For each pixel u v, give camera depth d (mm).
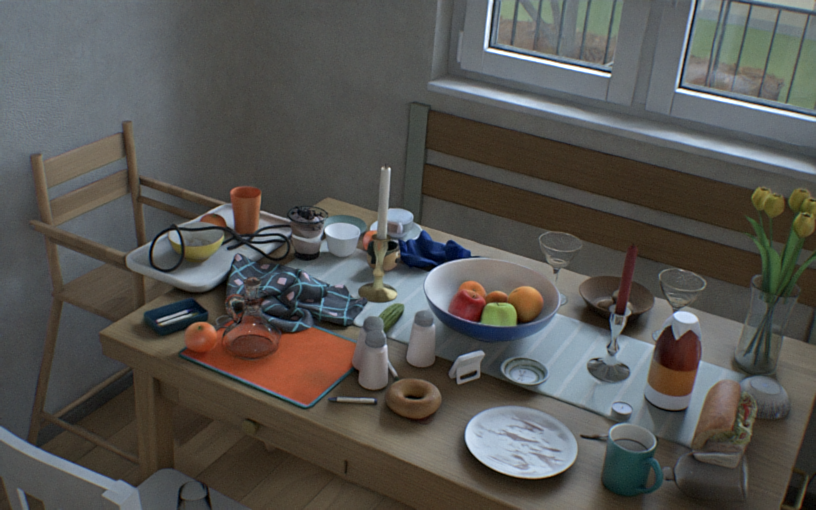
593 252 2845
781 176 2498
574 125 2728
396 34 2902
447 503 1681
